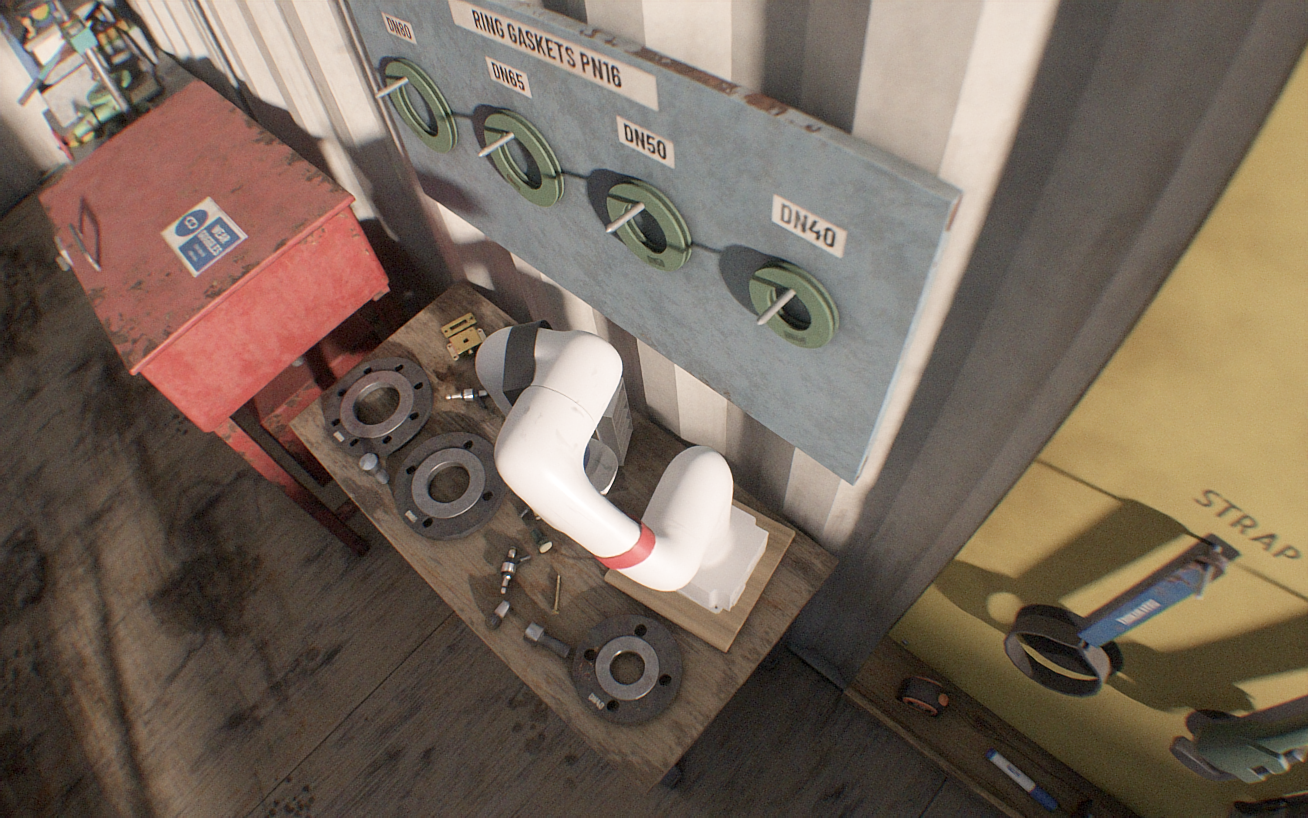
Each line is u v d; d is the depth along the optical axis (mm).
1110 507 527
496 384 724
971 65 393
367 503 1108
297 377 1510
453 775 1507
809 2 477
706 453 793
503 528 1073
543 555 1045
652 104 594
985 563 722
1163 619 562
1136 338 410
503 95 753
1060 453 532
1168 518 485
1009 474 668
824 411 748
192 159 1330
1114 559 563
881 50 430
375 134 1266
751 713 1556
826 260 581
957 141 441
